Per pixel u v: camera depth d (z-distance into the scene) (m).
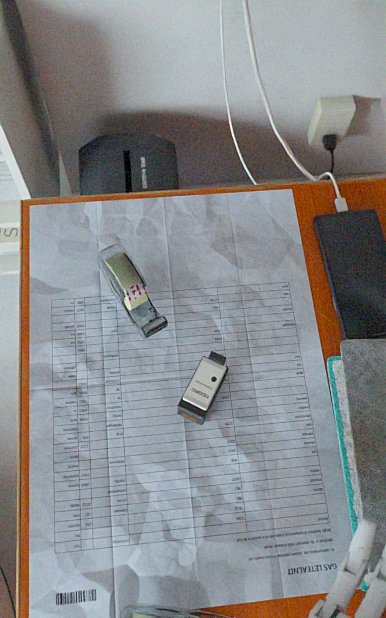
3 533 1.211
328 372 0.591
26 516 0.533
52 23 0.975
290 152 1.021
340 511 0.548
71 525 0.532
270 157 1.390
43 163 1.220
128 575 0.519
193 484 0.550
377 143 1.382
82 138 1.255
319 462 0.563
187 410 0.542
